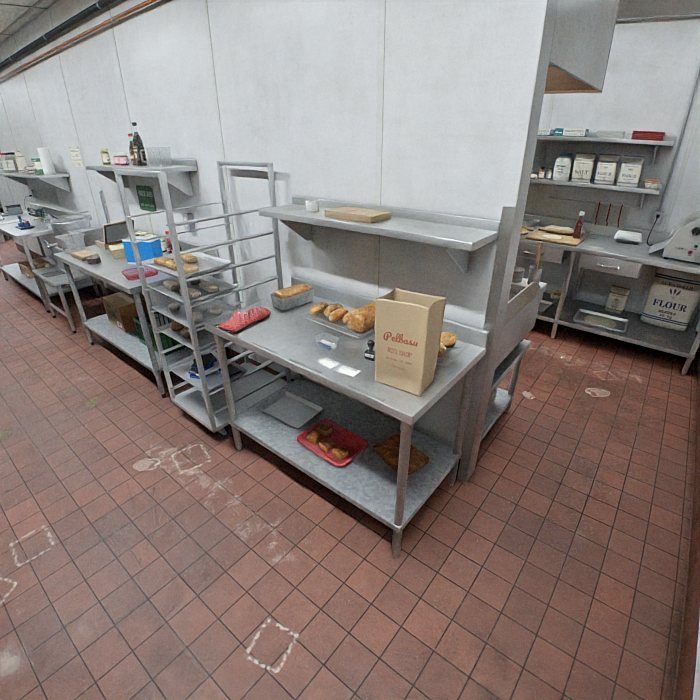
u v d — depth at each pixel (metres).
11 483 2.238
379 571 1.803
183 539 1.945
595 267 3.361
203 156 2.645
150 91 2.750
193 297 2.185
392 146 1.774
